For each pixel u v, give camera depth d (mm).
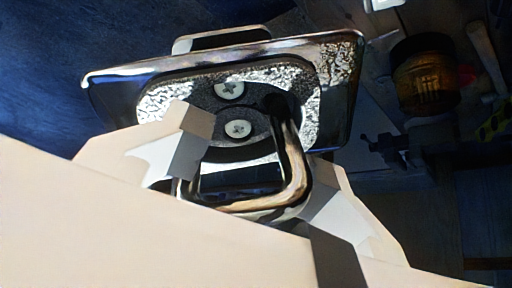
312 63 100
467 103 712
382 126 1864
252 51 94
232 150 129
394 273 57
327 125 123
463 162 2070
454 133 741
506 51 508
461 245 1795
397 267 60
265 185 2268
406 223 2079
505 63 543
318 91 103
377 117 1908
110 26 1800
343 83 108
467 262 1838
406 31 519
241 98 115
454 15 448
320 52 97
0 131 4150
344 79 107
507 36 471
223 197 2626
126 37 1904
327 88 109
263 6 1584
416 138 789
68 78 2470
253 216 78
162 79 93
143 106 96
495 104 701
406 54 504
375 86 681
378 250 73
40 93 2787
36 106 3111
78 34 1882
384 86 678
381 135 864
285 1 1538
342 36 95
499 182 1897
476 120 796
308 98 105
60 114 3299
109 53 2087
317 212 96
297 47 95
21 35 1884
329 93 111
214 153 126
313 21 500
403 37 515
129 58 2140
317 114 111
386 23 487
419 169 1624
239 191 2494
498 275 1713
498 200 1868
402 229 2083
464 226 1960
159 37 1892
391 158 813
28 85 2627
